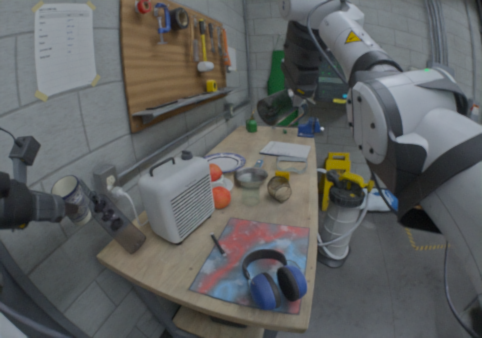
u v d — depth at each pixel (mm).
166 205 535
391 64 169
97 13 462
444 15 938
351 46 200
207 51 1192
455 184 71
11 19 194
